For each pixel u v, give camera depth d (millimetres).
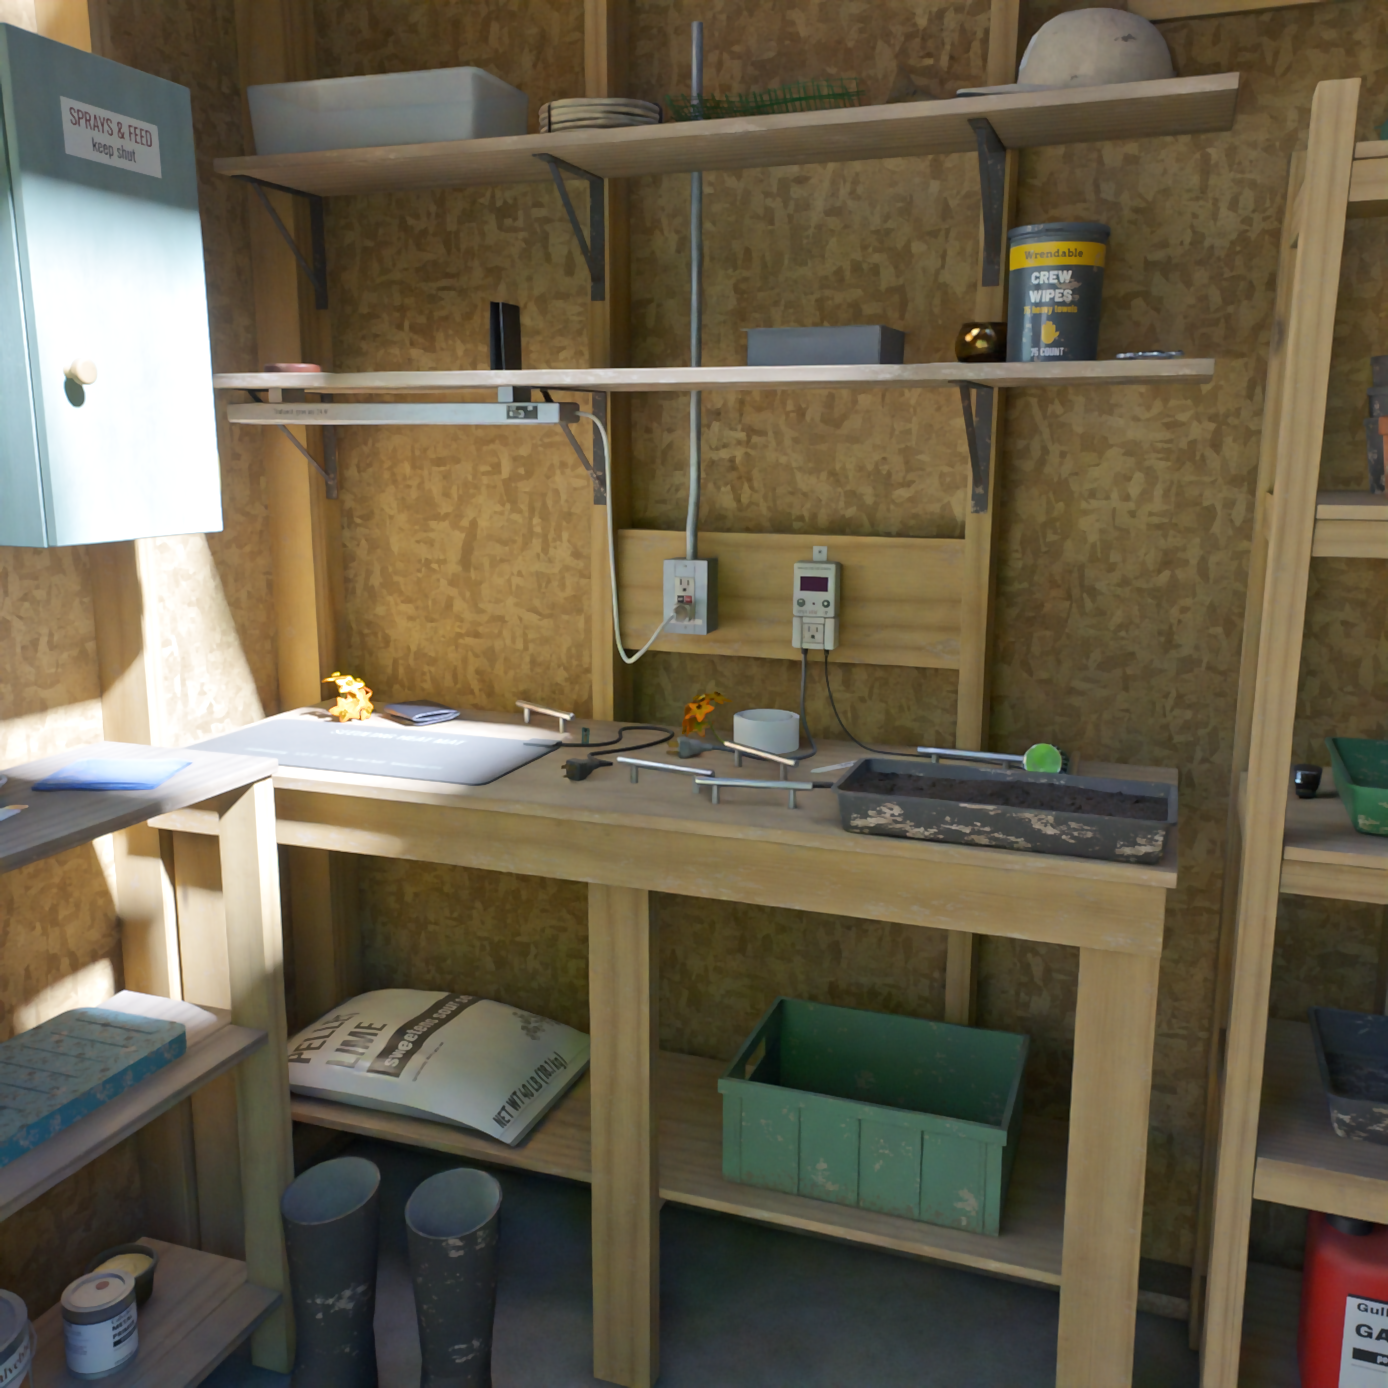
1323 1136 1600
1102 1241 1615
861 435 2063
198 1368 1749
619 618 2193
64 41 1798
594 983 1800
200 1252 1991
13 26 1429
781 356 1786
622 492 2175
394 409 1967
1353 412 1825
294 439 2199
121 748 1836
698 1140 1996
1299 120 1785
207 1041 1792
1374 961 1944
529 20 2128
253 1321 1843
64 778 1648
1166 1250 2133
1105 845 1480
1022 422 1976
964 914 1560
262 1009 1822
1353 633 1874
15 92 1436
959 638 2003
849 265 2022
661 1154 1957
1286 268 1686
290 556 2323
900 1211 1799
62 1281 2008
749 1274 2154
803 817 1651
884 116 1663
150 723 1967
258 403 2051
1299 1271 1974
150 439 1650
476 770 1864
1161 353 1675
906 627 2028
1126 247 1885
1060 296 1682
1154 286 1881
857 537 2029
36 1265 1959
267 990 1815
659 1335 2010
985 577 1949
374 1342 1820
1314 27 1761
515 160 1910
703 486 2168
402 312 2302
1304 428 1397
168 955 2039
